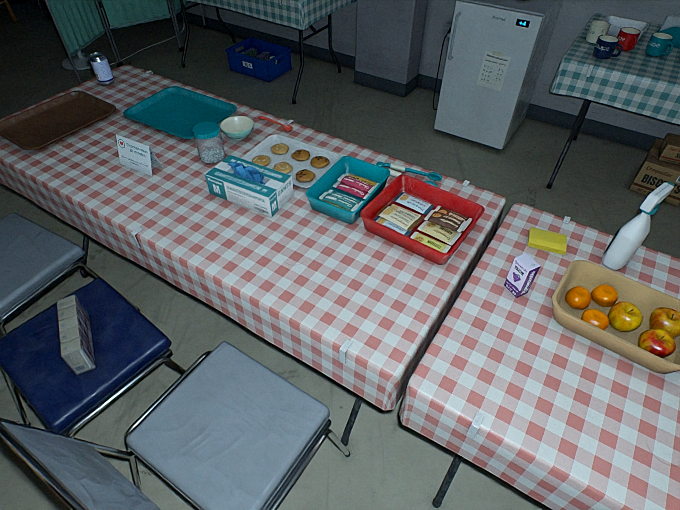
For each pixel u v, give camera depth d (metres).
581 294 1.100
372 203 1.319
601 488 0.841
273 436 1.189
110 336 1.402
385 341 1.061
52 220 2.461
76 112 1.789
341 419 1.695
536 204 2.566
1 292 1.522
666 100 2.034
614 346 1.020
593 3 2.628
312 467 1.576
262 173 1.391
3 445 1.625
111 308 1.477
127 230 1.330
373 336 1.071
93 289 1.532
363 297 1.152
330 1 2.972
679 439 0.904
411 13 3.019
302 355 1.191
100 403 1.301
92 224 1.458
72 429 1.229
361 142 3.005
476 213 1.329
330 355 1.101
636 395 0.969
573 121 3.088
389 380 1.018
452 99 2.856
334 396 1.758
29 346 1.376
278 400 1.258
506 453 0.925
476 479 1.550
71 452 0.908
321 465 1.580
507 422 0.927
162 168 1.536
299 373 1.827
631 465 0.869
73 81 3.608
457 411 0.944
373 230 1.297
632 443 0.898
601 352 1.042
